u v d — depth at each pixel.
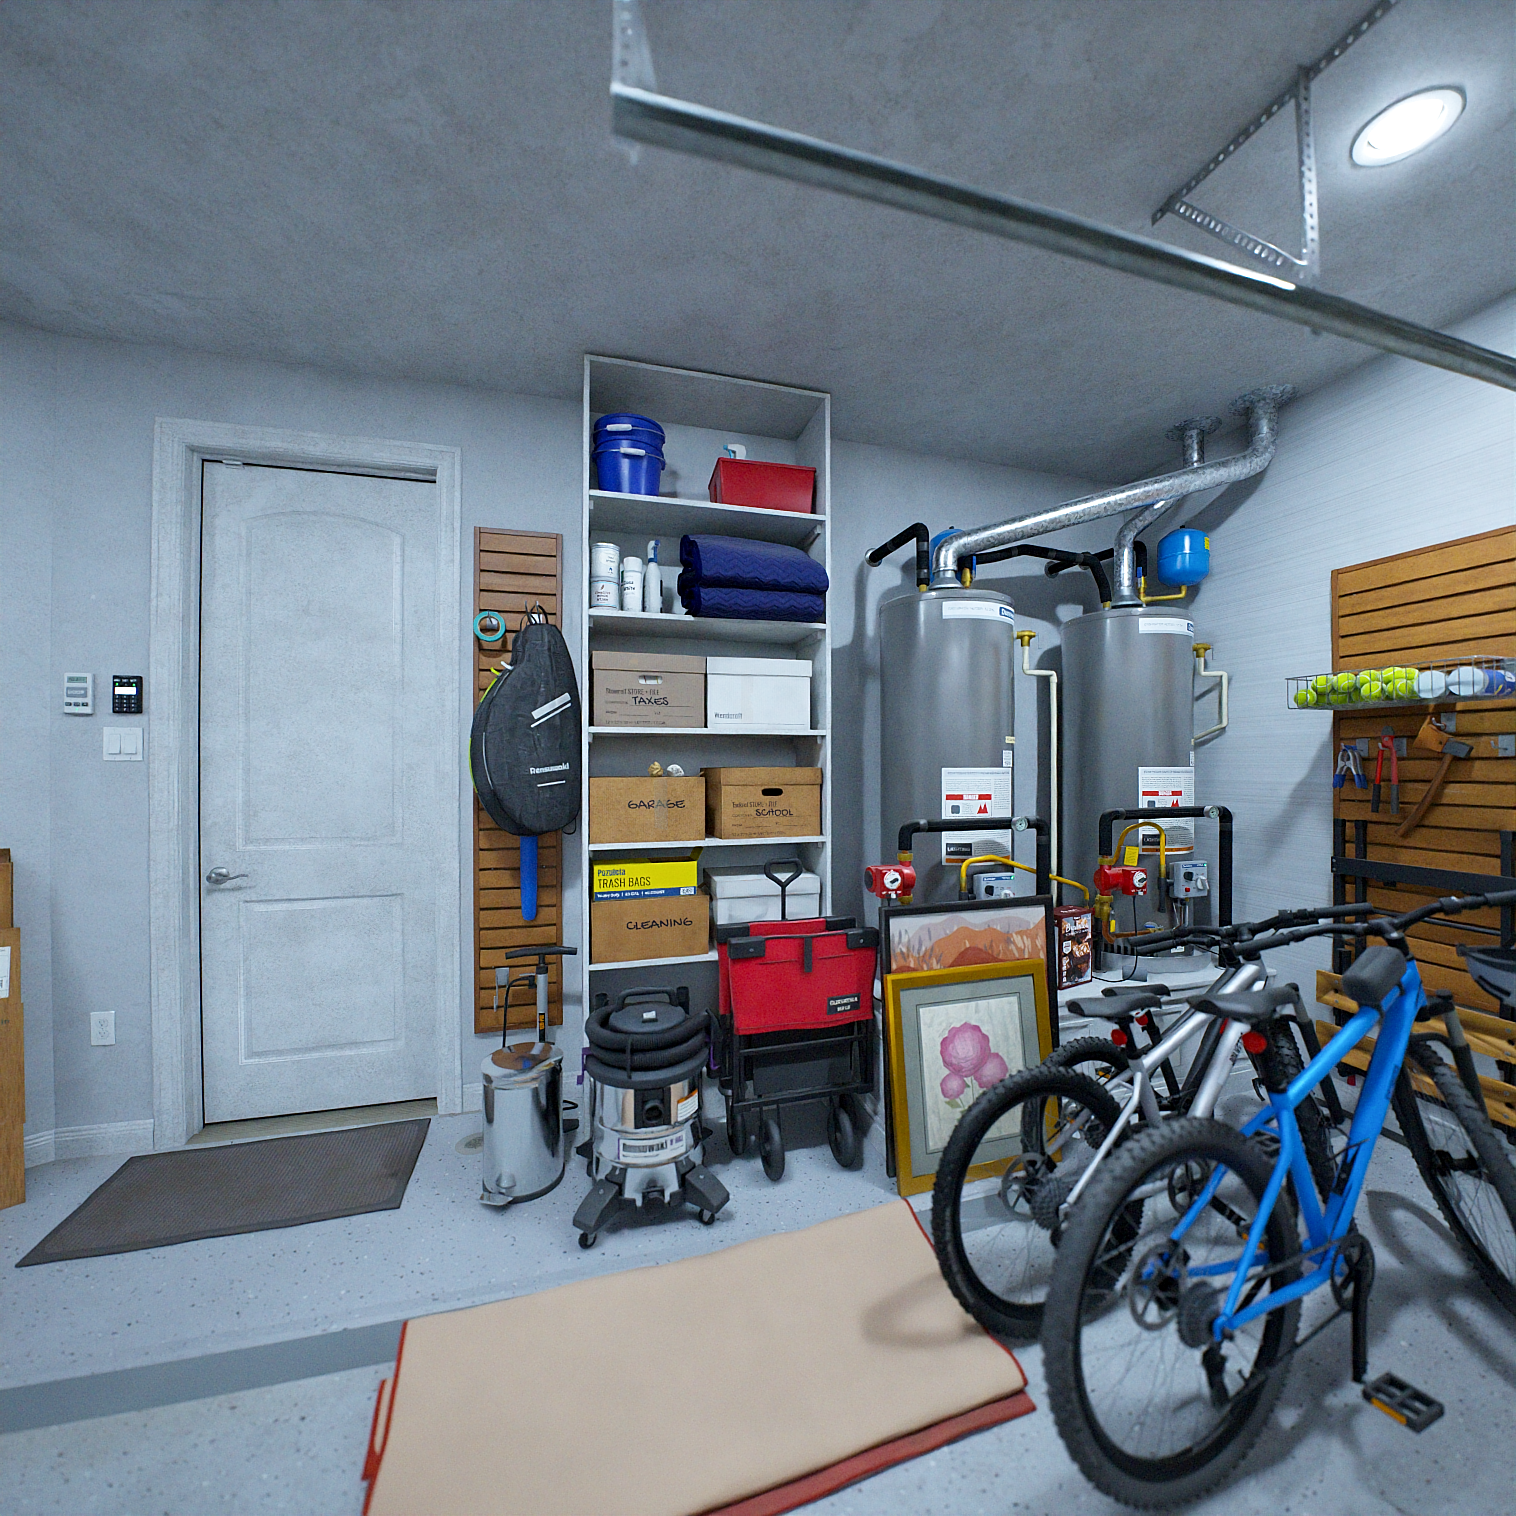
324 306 2.012
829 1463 1.169
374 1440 1.170
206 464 2.307
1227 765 2.819
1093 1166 1.484
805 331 2.162
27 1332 1.430
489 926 2.469
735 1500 1.118
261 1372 1.356
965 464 3.085
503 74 1.322
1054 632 3.226
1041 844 2.367
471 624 2.472
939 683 2.404
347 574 2.439
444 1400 1.244
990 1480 1.158
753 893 2.427
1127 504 2.557
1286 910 1.778
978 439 2.893
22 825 2.052
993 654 2.413
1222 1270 1.259
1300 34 1.226
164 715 2.184
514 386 2.473
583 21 1.224
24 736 2.057
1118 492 2.549
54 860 2.102
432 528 2.521
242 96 1.348
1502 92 1.314
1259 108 1.379
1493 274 1.836
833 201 1.647
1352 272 1.853
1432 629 2.101
